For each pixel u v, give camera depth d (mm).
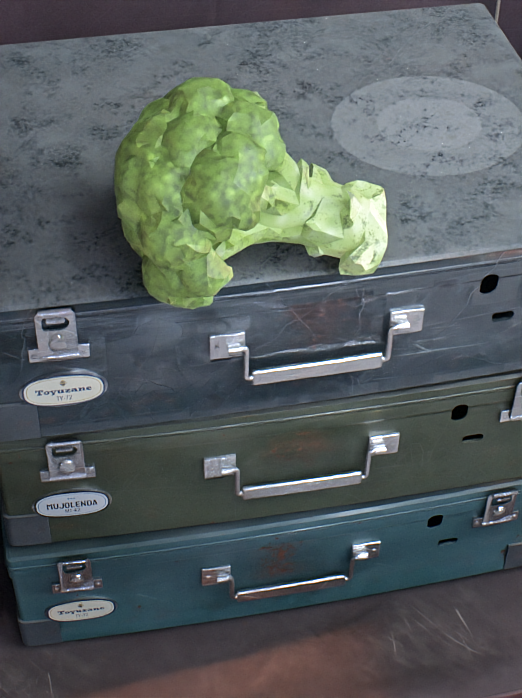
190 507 954
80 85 1016
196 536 968
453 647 1026
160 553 967
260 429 916
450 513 1019
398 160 945
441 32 1099
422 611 1058
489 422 968
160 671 1000
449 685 994
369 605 1063
